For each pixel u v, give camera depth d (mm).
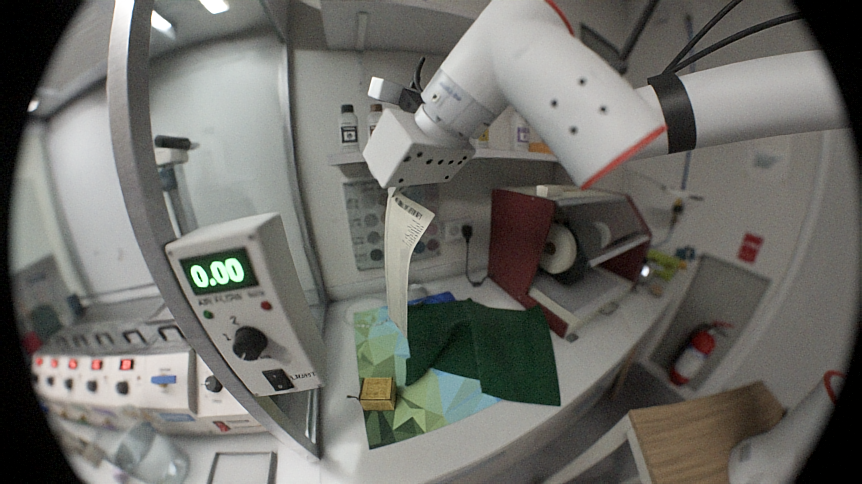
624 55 89
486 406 349
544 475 661
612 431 279
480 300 685
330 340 519
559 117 119
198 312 120
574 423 879
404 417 333
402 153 189
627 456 617
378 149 208
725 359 581
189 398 194
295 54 409
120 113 51
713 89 81
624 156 97
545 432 575
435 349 469
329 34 366
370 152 218
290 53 403
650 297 586
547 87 115
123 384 134
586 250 563
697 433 161
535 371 410
